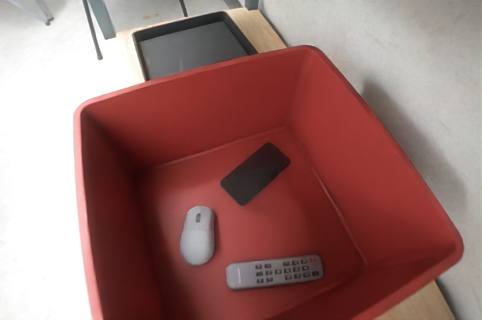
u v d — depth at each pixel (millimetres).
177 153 528
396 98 451
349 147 409
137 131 431
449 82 336
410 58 392
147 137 454
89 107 350
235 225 478
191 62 684
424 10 336
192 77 383
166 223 477
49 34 1143
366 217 413
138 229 434
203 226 440
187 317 393
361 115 360
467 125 327
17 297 554
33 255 612
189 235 431
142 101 383
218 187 517
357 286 337
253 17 849
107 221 314
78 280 589
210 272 433
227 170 537
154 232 467
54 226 658
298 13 684
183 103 420
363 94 540
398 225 342
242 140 575
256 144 572
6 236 634
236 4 1114
